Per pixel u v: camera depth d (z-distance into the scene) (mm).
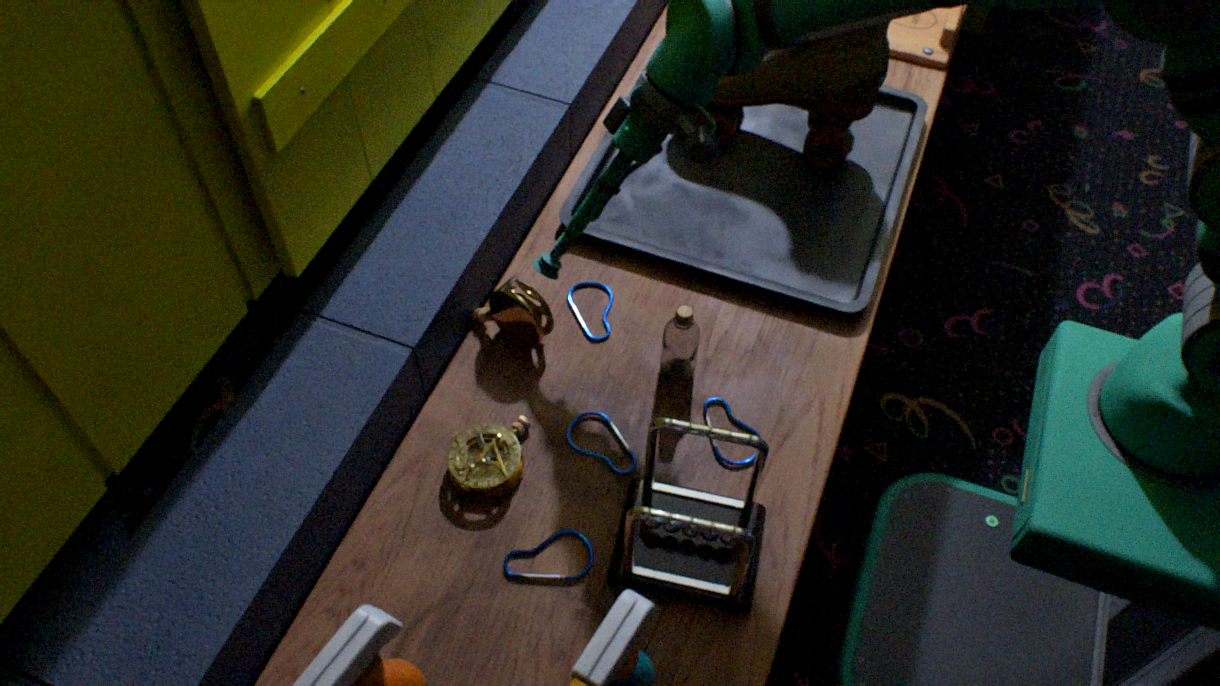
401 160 1149
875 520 1679
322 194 935
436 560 951
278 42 800
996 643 1552
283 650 896
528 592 935
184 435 922
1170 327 1038
